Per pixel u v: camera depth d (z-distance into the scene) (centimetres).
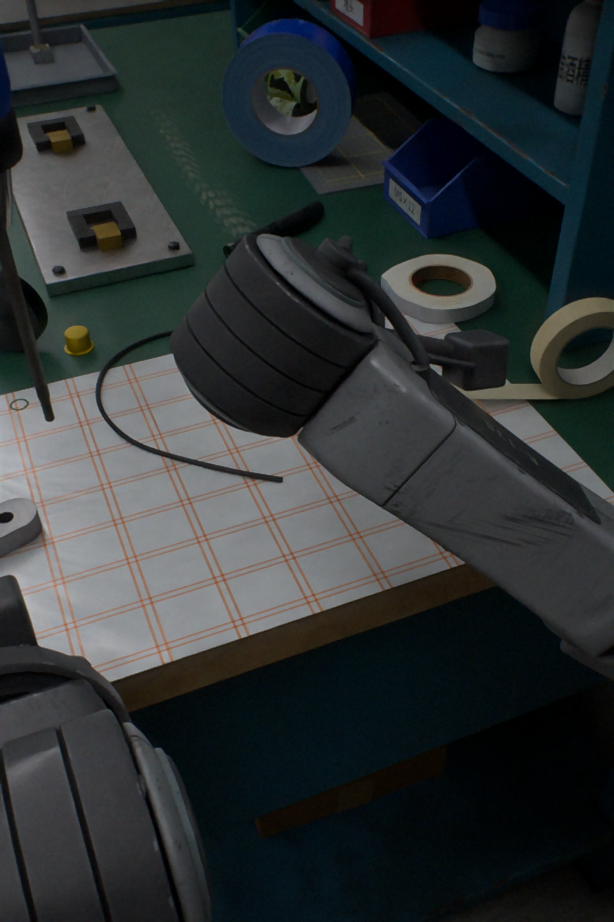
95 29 140.3
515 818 119.2
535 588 40.5
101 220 91.5
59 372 75.6
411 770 119.8
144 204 94.1
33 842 18.6
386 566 59.2
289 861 115.6
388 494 38.2
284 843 117.3
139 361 76.5
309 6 103.4
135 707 55.9
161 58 130.3
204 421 70.4
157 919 18.7
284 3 126.7
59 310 82.5
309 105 112.7
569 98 76.2
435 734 91.5
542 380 69.8
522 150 72.7
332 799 117.3
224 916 110.9
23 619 29.4
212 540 61.2
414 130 109.5
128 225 88.6
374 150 105.6
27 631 29.5
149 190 96.4
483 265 86.8
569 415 70.2
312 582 58.3
